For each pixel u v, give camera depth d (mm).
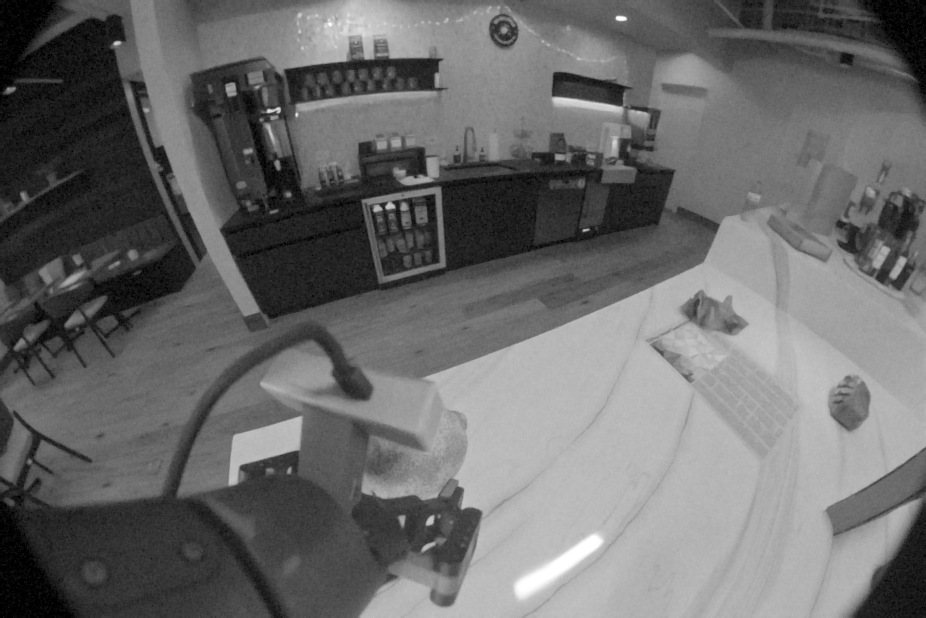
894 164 1021
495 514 365
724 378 528
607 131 2821
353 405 106
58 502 573
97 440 983
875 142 1151
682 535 297
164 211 2342
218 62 1280
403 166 2288
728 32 1730
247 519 58
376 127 2089
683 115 3419
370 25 1585
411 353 1761
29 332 1130
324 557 64
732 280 880
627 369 582
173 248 2422
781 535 240
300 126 1827
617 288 2301
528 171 2224
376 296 2270
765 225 840
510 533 341
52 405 1049
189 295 2368
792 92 1831
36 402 1005
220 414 1319
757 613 163
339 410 104
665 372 565
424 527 129
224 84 1119
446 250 2350
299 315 2082
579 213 2792
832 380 452
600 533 326
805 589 153
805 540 213
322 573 59
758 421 423
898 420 276
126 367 1516
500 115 2450
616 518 340
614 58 2465
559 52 2241
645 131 2820
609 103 2578
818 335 594
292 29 1383
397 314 2078
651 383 544
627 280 2403
